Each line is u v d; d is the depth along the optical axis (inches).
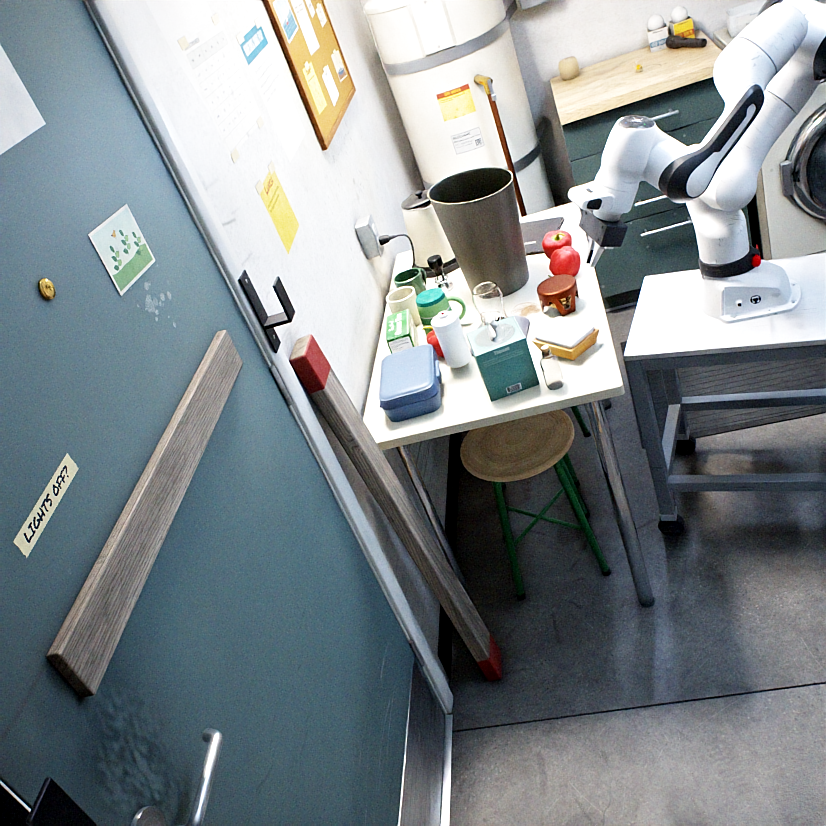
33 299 37.23
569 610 88.43
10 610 31.71
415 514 75.71
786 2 65.44
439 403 74.19
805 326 73.20
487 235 82.65
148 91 51.26
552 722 78.43
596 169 119.26
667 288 86.31
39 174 39.78
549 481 106.23
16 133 38.78
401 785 66.74
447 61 111.41
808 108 108.02
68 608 34.77
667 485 87.23
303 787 50.86
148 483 41.26
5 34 39.78
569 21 125.38
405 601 76.82
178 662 41.40
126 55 49.76
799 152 109.63
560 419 86.42
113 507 39.28
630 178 64.71
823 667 73.60
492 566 97.57
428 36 109.80
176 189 53.18
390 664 70.86
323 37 97.01
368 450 69.93
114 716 35.95
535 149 122.70
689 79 110.14
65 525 35.79
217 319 54.49
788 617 78.79
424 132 119.22
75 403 38.37
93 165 44.51
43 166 40.24
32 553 33.52
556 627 87.21
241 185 63.61
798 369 106.83
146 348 45.33
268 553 53.69
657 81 111.12
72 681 33.61
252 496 53.39
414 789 69.25
